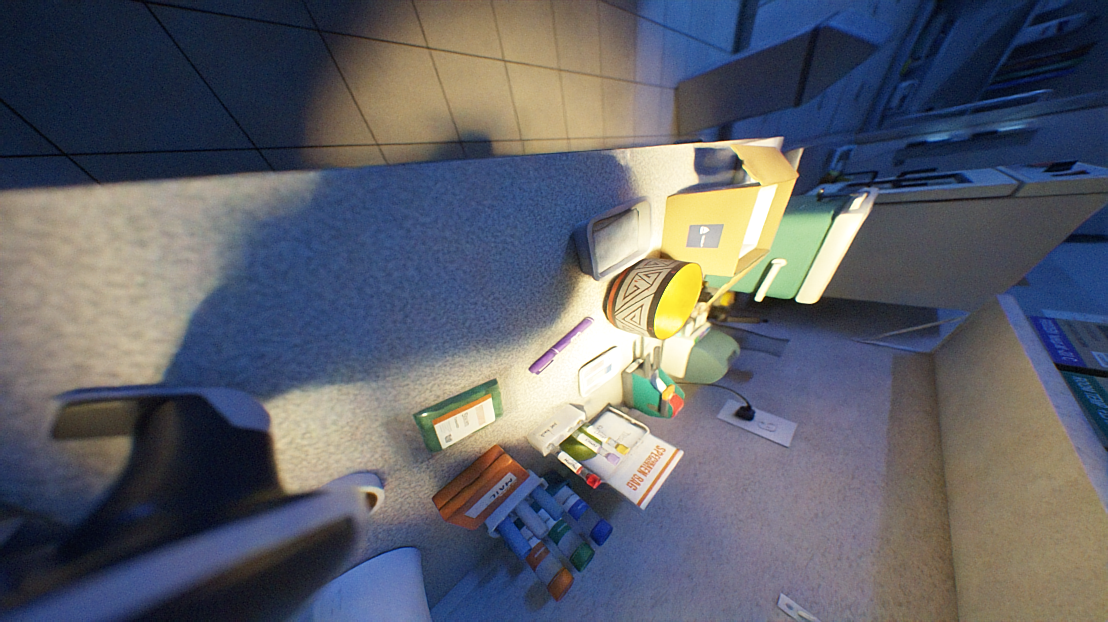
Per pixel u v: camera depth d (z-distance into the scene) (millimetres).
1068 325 489
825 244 473
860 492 446
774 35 1723
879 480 457
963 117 1113
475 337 257
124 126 536
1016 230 582
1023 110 1026
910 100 1822
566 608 377
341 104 724
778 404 626
